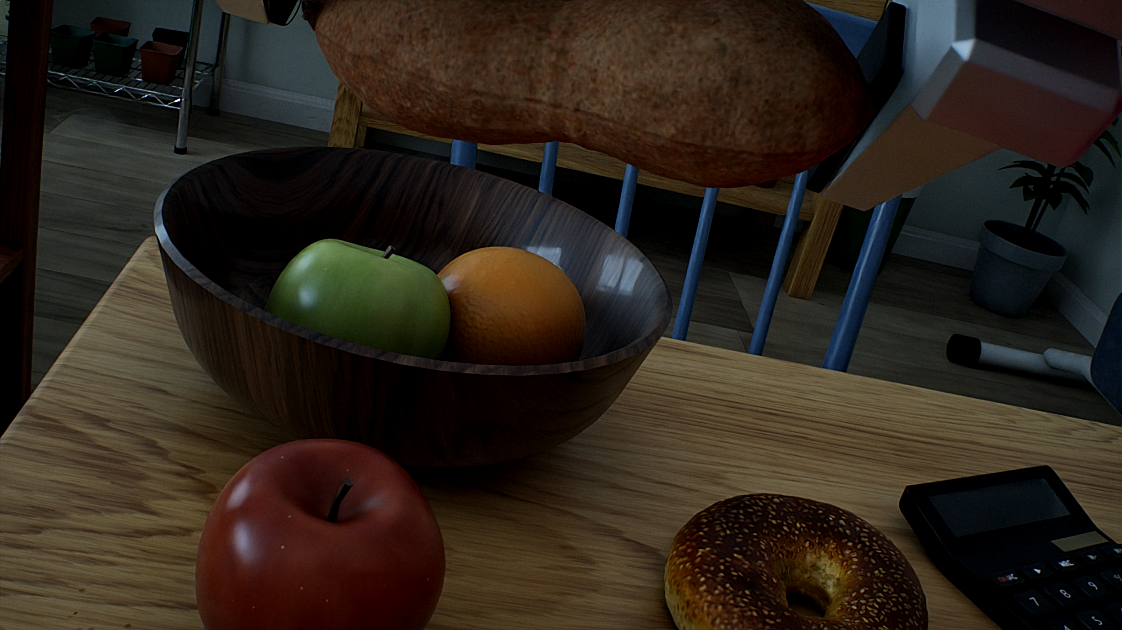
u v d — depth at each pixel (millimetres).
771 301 931
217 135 2972
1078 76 103
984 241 3089
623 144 120
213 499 403
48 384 442
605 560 424
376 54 127
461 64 122
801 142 114
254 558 297
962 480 501
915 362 2664
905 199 3050
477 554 410
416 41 123
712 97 113
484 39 121
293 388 386
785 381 603
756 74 111
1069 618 438
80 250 2202
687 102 113
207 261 481
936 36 110
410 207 554
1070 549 488
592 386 407
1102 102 104
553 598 397
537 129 124
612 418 524
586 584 409
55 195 2405
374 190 548
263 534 299
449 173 553
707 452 515
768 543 410
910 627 388
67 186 2462
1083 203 2986
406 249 556
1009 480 515
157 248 574
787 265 3071
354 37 128
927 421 598
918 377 2587
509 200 550
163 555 370
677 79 113
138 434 427
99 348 475
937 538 468
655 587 416
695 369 591
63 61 2753
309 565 295
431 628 369
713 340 2510
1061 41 105
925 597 413
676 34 113
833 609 396
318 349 370
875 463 542
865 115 118
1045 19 107
